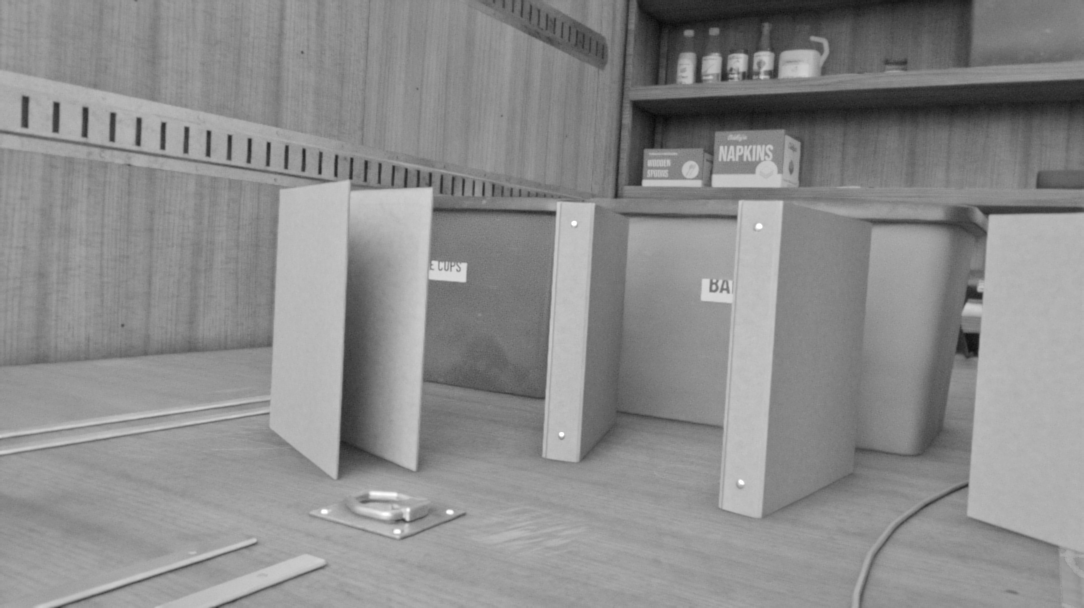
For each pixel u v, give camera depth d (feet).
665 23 11.667
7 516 2.231
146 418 3.531
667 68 11.738
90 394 3.982
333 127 6.622
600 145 10.477
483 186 8.406
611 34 10.520
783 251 2.604
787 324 2.670
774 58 10.702
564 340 3.192
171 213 5.462
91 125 4.935
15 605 1.670
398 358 3.016
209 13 5.599
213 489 2.581
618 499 2.734
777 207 2.573
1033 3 8.699
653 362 4.233
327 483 2.720
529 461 3.176
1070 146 9.369
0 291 4.606
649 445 3.584
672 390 4.194
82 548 2.036
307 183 6.429
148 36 5.240
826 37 10.682
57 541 2.073
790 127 10.912
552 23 9.238
